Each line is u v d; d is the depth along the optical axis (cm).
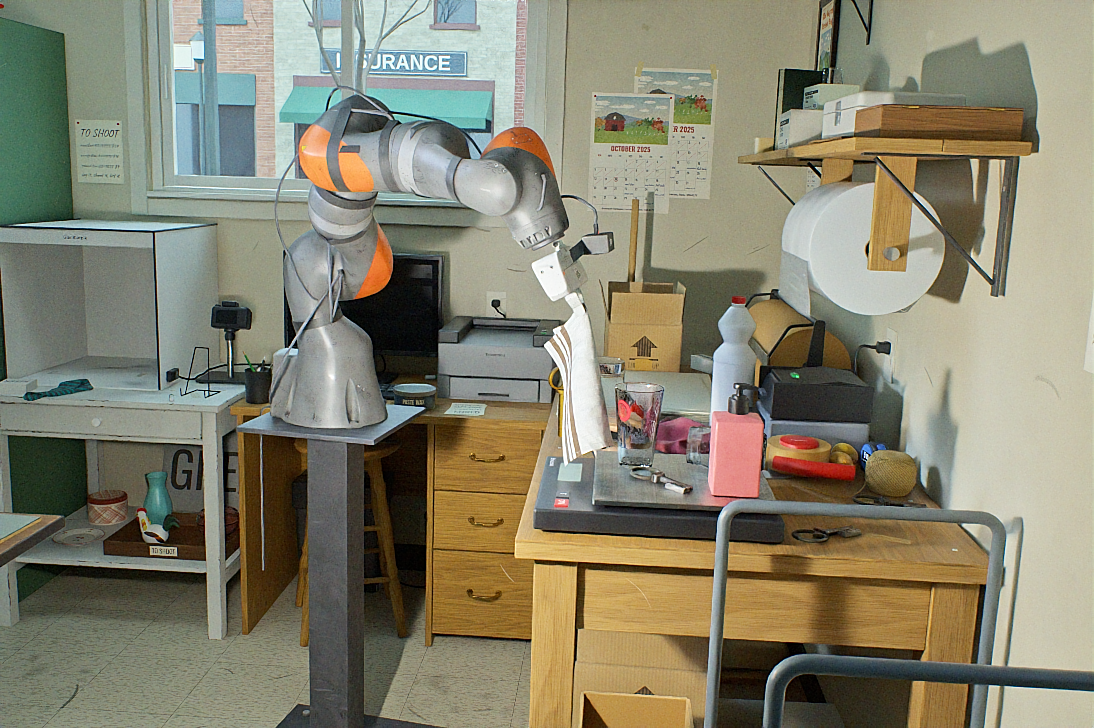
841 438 210.2
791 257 197.1
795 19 337.3
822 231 176.2
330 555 240.0
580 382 179.2
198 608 341.7
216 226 360.6
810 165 216.2
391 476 364.1
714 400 229.8
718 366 227.8
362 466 244.1
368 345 234.1
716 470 165.9
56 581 359.8
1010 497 156.3
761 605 163.3
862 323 252.5
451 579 314.7
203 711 277.5
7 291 321.0
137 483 382.8
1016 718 150.5
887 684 217.5
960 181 185.2
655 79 343.7
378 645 319.2
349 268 224.3
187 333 339.8
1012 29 163.7
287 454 355.5
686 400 251.0
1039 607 144.4
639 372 285.2
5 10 355.2
